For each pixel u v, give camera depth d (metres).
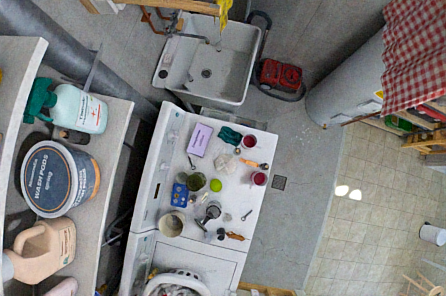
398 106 0.453
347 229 1.976
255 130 1.122
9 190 0.427
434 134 1.579
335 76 1.434
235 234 1.035
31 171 0.401
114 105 0.543
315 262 1.953
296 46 1.657
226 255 1.075
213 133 1.121
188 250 1.080
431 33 0.321
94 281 0.514
